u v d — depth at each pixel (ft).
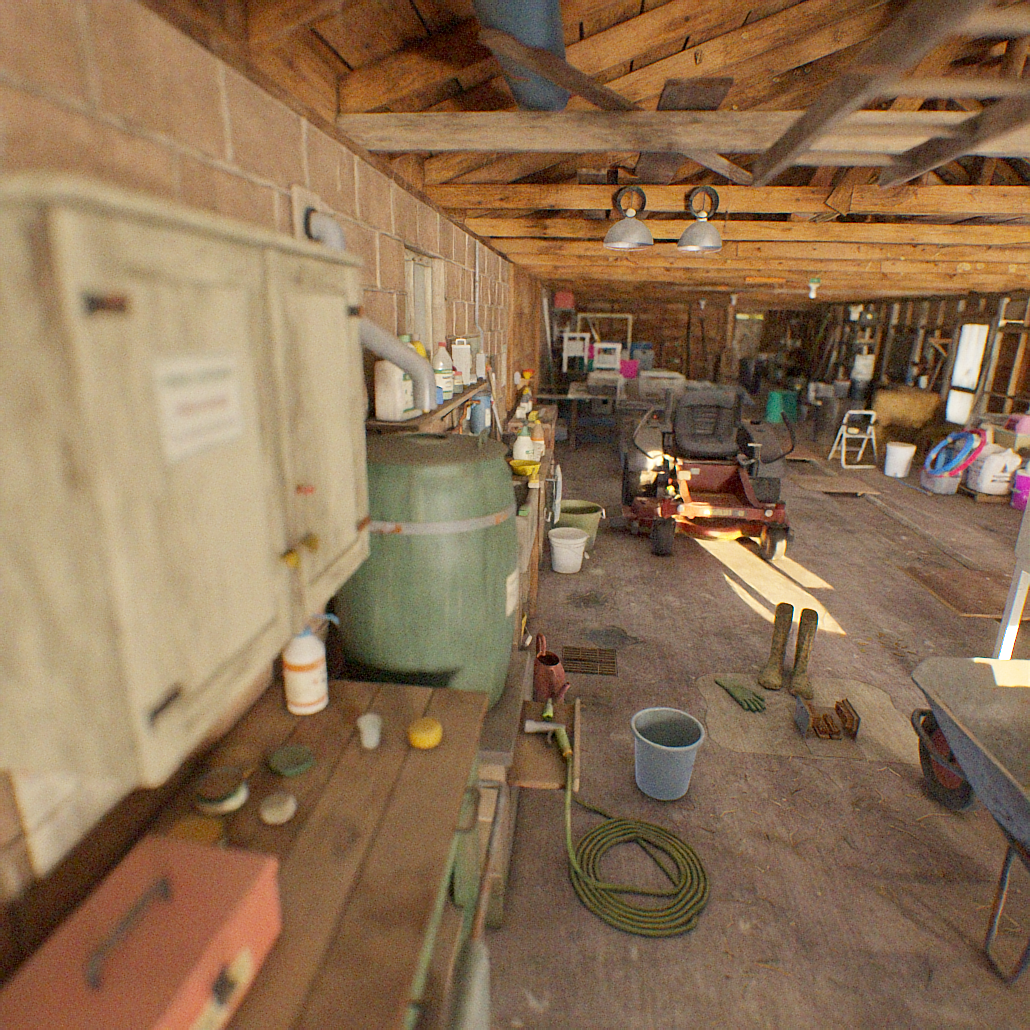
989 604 14.540
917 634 13.141
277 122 5.181
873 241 14.064
